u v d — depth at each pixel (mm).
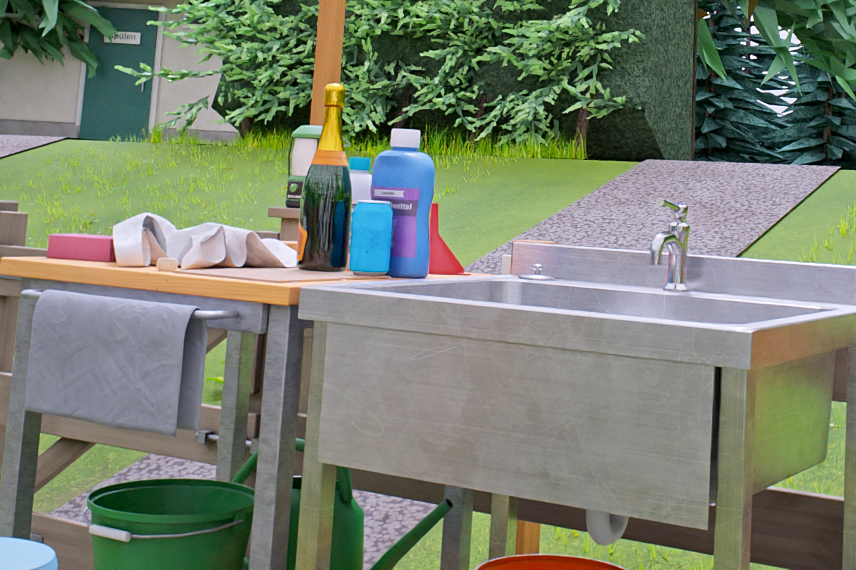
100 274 2193
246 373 2746
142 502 2432
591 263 2457
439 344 1884
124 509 2405
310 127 2983
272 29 9104
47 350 2132
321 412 1961
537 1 8304
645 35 7929
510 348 1832
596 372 1768
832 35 10507
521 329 1821
